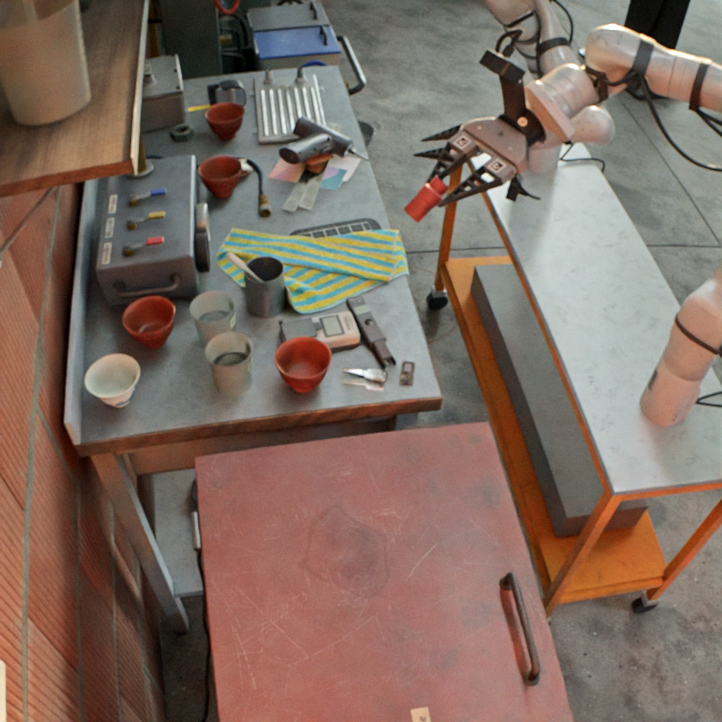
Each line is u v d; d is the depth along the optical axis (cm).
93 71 83.1
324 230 142.2
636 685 196.8
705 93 87.1
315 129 149.2
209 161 143.5
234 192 147.7
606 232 171.7
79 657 116.8
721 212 287.2
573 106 91.9
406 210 97.0
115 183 133.9
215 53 190.0
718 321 118.5
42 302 116.4
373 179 150.6
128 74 82.4
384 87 316.5
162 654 197.0
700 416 147.9
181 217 129.1
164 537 185.8
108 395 122.1
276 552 109.6
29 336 106.9
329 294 134.4
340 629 104.9
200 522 111.4
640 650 201.1
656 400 141.9
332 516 112.4
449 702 100.9
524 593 108.0
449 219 215.9
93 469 143.5
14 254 100.8
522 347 203.8
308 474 115.4
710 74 85.4
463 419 231.8
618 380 150.8
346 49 222.1
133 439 121.0
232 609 105.7
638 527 192.2
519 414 202.8
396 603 106.8
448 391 236.3
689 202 288.4
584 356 153.2
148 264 124.3
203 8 176.0
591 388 149.5
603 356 153.5
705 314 119.2
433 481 115.5
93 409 122.5
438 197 95.4
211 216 144.2
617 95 325.9
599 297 161.3
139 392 124.2
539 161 177.8
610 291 162.3
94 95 80.2
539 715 100.4
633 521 189.2
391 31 344.7
